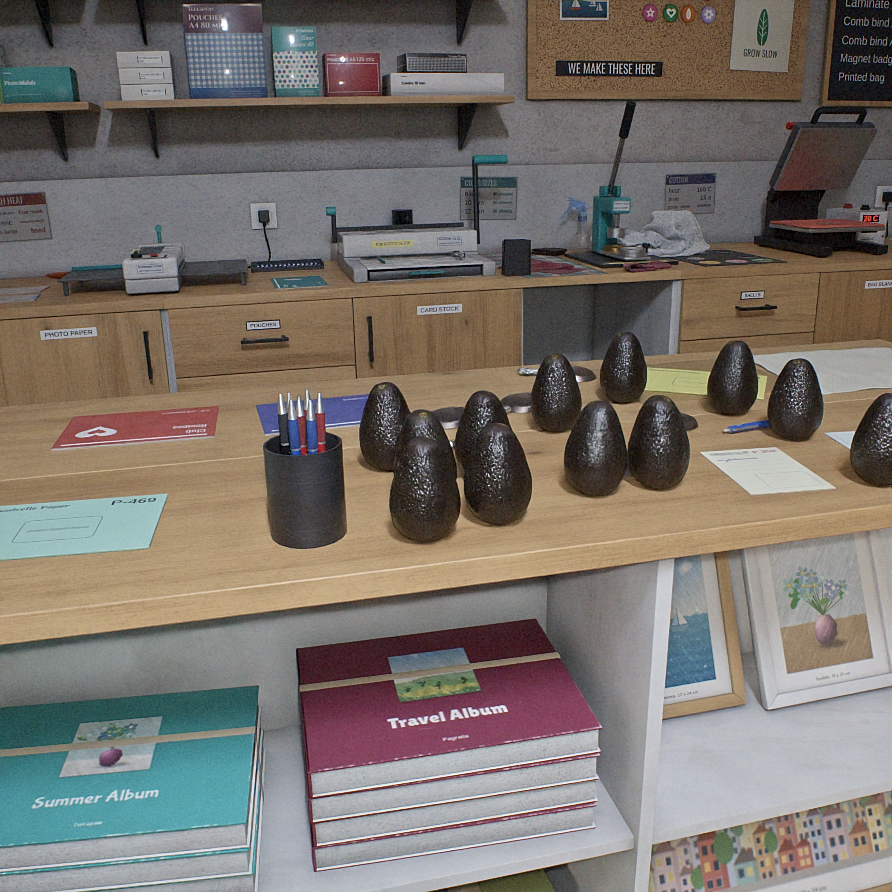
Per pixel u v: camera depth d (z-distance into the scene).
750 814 1.038
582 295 3.240
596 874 1.144
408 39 2.852
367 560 0.812
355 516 0.910
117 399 1.361
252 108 2.736
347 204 2.952
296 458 0.808
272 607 0.779
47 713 1.076
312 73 2.602
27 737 1.031
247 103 2.569
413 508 0.813
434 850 0.988
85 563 0.815
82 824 0.894
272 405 1.302
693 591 1.239
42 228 2.751
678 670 1.221
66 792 0.940
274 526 0.845
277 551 0.834
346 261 2.632
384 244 2.668
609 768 1.065
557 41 2.943
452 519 0.830
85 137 2.716
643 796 0.975
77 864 0.884
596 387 1.372
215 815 0.906
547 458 1.066
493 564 0.818
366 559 0.814
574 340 3.287
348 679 1.079
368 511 0.922
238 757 0.995
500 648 1.141
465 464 0.978
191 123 2.776
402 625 1.208
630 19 2.976
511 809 0.994
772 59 3.133
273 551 0.834
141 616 0.752
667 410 0.928
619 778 1.035
